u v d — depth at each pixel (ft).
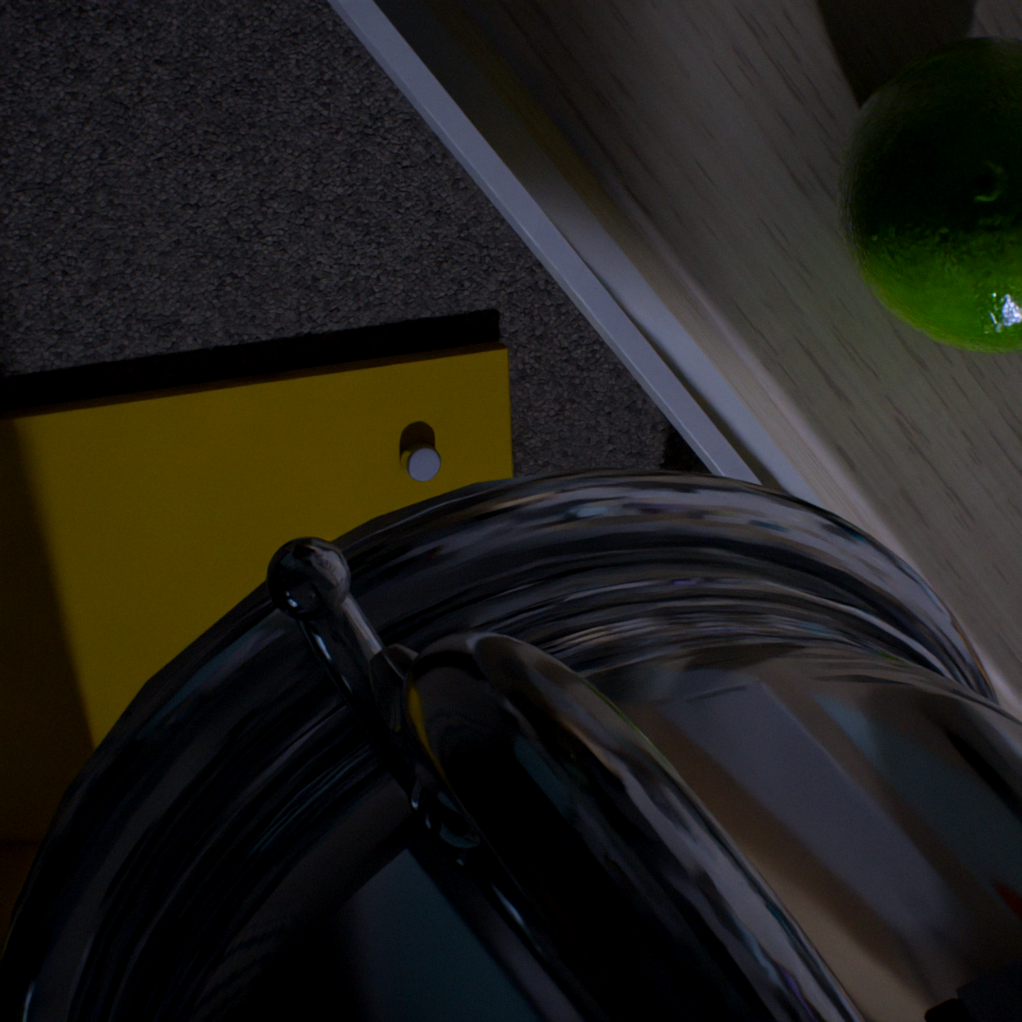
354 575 0.720
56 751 4.360
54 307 4.212
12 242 4.160
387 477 4.446
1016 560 1.856
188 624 4.386
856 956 0.591
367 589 0.718
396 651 0.578
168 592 4.358
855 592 0.781
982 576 1.849
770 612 0.739
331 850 0.667
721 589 0.736
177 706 0.716
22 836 4.378
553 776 0.402
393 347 4.442
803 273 1.734
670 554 0.747
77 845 0.719
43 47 4.096
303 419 4.364
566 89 1.639
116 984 0.711
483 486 0.761
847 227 1.633
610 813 0.395
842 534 0.781
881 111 1.607
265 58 4.230
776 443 1.851
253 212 4.291
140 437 4.270
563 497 0.738
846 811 0.634
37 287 4.194
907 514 1.813
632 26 1.644
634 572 0.738
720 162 1.691
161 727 0.715
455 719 0.424
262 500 4.376
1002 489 1.836
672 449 4.685
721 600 0.733
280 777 0.702
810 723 0.665
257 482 4.364
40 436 4.209
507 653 0.432
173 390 4.283
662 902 0.385
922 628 0.798
